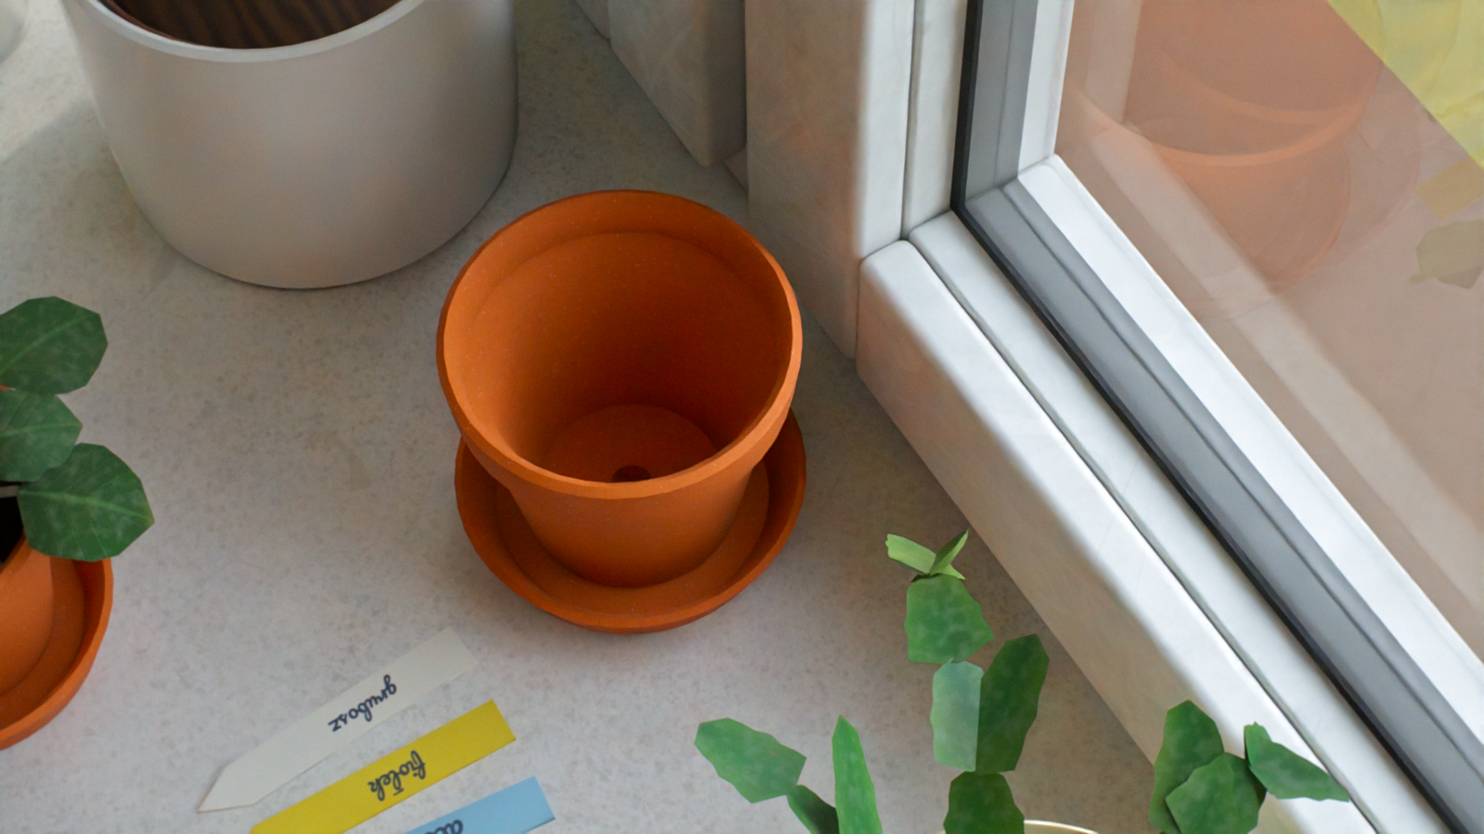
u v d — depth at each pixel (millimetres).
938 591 772
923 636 764
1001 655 759
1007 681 755
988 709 755
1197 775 738
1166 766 740
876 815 738
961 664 759
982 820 754
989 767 749
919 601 771
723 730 738
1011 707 752
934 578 775
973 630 762
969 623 764
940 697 754
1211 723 740
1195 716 741
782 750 736
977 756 752
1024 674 753
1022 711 750
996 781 751
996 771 748
